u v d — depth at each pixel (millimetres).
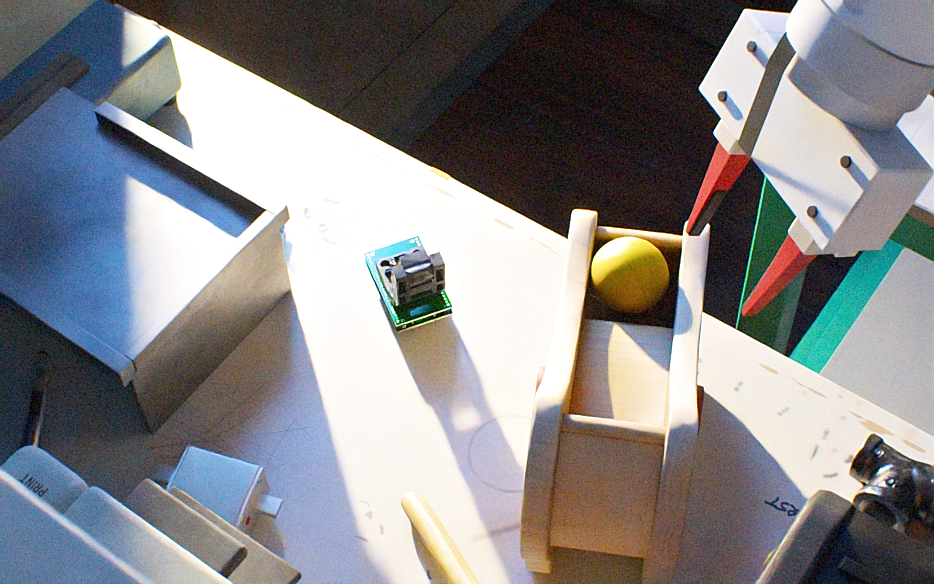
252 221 941
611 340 852
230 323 949
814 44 664
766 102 704
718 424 929
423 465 916
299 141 1077
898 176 669
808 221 697
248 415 940
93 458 922
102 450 926
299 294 995
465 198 1042
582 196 1995
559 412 739
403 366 959
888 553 607
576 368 838
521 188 2005
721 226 1960
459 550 881
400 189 1048
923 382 1425
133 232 938
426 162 2036
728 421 930
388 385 951
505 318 980
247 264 932
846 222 679
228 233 936
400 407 941
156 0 1353
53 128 994
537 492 742
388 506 899
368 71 2144
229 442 928
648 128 2066
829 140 683
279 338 974
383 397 946
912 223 1074
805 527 612
